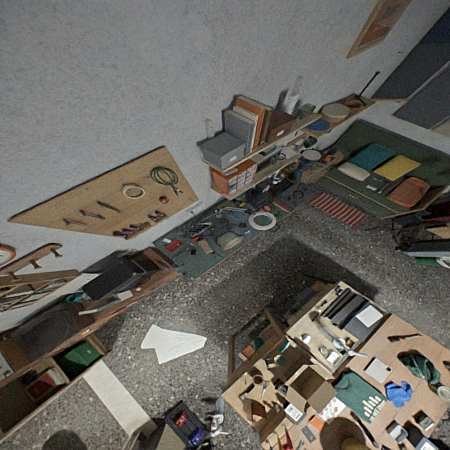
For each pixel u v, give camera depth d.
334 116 1.106
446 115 1.556
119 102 0.414
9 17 0.243
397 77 1.447
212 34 0.412
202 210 1.470
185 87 0.481
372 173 2.211
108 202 0.656
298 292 2.008
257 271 2.104
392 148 2.011
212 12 0.377
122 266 0.993
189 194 1.016
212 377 1.692
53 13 0.262
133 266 1.044
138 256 1.357
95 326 1.343
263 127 0.686
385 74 1.365
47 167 0.440
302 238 2.277
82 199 0.569
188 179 0.905
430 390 1.079
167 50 0.385
